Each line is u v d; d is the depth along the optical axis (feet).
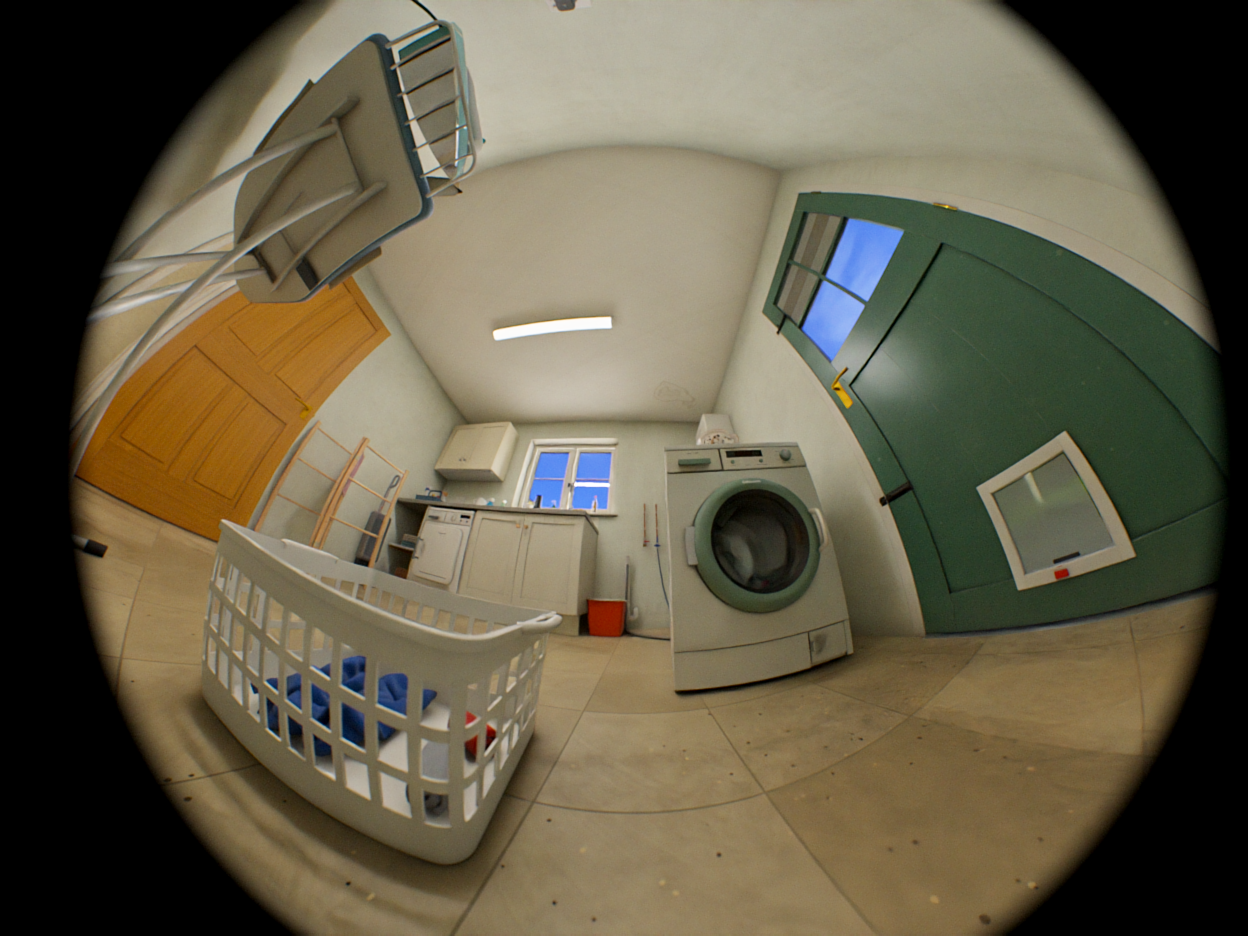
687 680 1.560
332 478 2.851
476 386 7.358
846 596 2.320
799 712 0.898
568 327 5.709
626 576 6.036
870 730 0.483
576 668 2.147
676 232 3.782
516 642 0.665
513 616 1.294
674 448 2.874
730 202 3.058
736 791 0.417
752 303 4.902
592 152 2.144
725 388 7.502
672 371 7.522
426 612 3.054
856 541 2.323
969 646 0.555
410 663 0.288
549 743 0.741
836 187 1.413
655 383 7.979
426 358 5.791
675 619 1.871
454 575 4.244
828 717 0.738
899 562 1.620
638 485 8.038
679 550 2.223
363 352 3.016
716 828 0.257
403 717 0.211
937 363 1.157
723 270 4.539
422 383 5.972
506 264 4.002
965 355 0.854
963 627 0.735
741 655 1.632
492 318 5.232
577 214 3.293
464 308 4.726
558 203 3.004
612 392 8.291
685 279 4.827
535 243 3.716
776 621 1.749
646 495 7.847
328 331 1.936
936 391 1.228
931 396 1.294
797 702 1.026
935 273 0.861
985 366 0.695
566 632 4.106
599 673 2.056
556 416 9.243
